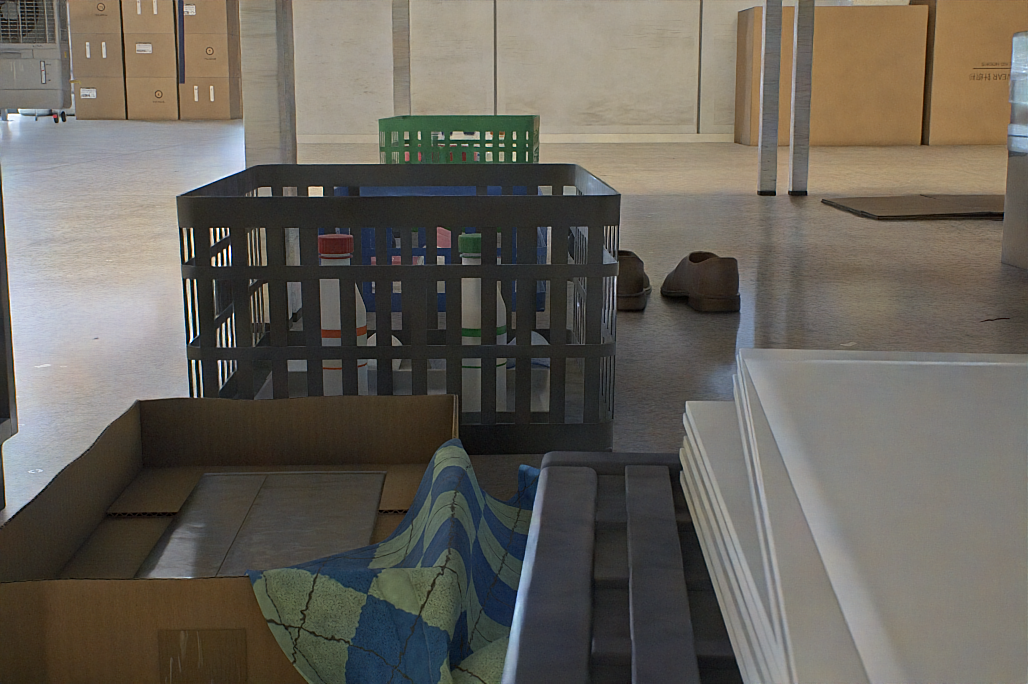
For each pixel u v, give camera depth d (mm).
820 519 421
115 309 2142
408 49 4220
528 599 530
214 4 13620
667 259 2740
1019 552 391
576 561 572
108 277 2498
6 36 12482
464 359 1381
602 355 1277
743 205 3957
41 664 777
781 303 2186
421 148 3214
